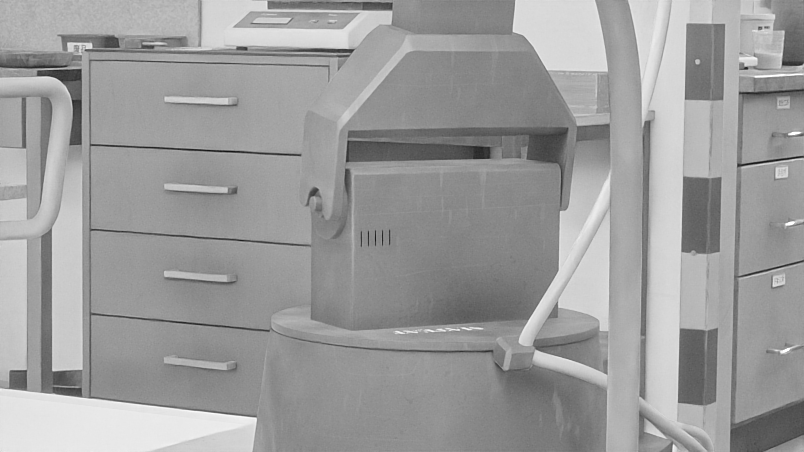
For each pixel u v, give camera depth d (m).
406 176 0.837
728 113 4.265
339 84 0.838
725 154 4.263
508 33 0.849
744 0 6.333
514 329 0.840
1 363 5.098
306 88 4.043
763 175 4.920
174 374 4.234
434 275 0.846
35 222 2.893
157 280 4.238
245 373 4.153
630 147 0.486
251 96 4.103
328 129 0.828
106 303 4.302
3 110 4.363
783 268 5.055
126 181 4.258
